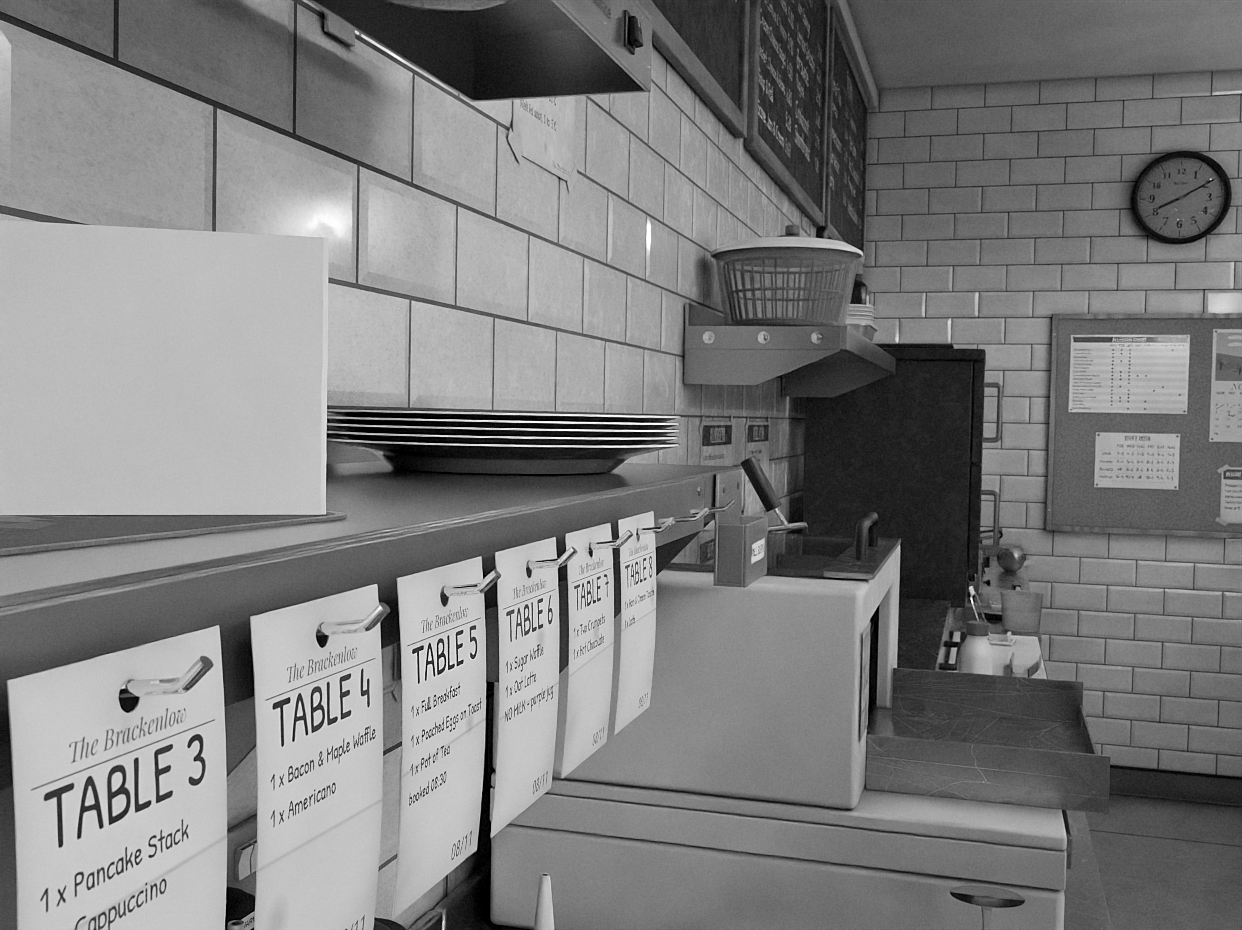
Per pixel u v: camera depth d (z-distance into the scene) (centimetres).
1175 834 437.0
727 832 117.5
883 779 120.7
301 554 39.3
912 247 500.2
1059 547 487.3
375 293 108.5
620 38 94.5
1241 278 466.2
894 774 120.4
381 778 42.1
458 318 125.1
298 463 49.2
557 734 122.1
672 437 91.4
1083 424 482.4
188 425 48.1
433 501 60.4
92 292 47.1
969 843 111.2
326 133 99.5
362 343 106.0
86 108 73.2
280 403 49.0
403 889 44.4
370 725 41.2
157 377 47.8
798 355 210.4
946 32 426.7
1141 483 476.9
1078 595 485.8
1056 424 485.2
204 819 32.5
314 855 38.0
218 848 33.1
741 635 116.6
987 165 491.1
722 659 117.1
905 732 142.2
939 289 497.7
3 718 27.4
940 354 317.5
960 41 436.4
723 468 106.4
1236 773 471.4
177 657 31.6
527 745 55.7
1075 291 483.3
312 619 37.9
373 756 41.5
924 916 112.4
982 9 402.2
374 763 41.5
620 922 120.8
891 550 140.6
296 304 48.9
